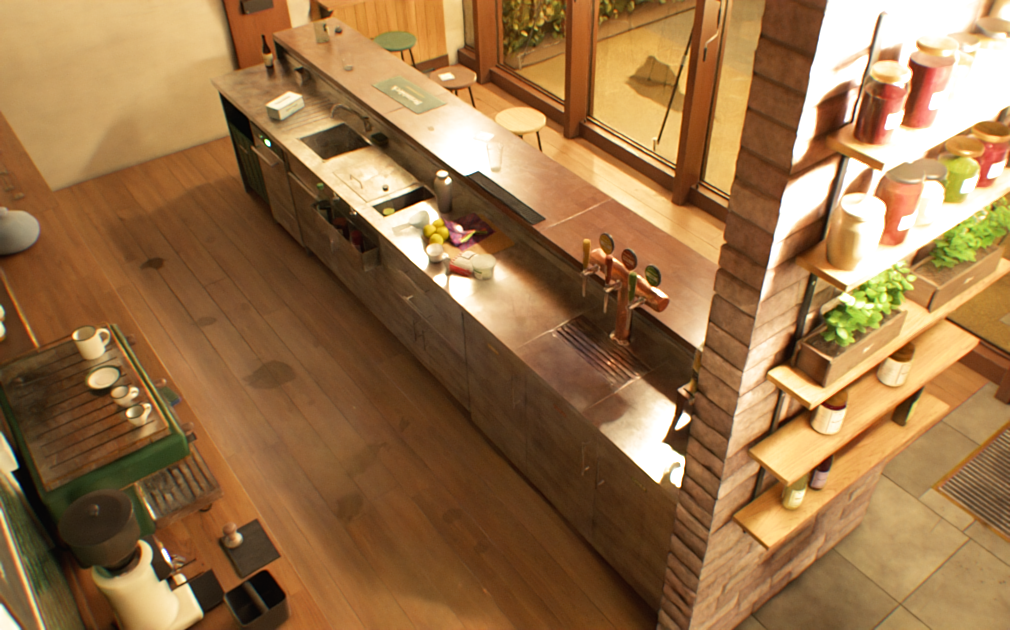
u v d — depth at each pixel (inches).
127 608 101.21
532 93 287.06
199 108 266.11
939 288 102.31
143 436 109.56
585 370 142.86
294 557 157.24
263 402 186.90
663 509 128.87
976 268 105.96
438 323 171.04
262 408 185.55
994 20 80.93
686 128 228.49
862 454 122.76
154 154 264.92
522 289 159.46
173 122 263.39
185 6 247.98
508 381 155.55
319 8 272.96
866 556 156.52
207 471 121.65
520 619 147.46
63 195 250.41
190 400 187.58
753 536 113.03
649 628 146.05
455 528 161.58
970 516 162.94
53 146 245.58
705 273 150.79
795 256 88.45
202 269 223.17
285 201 222.07
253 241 232.53
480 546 158.53
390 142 201.58
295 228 224.91
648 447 130.07
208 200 247.97
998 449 175.31
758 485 115.12
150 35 246.19
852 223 80.90
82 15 232.70
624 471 133.86
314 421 182.52
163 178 257.14
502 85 299.36
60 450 107.88
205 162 264.08
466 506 165.34
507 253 168.09
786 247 85.54
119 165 260.06
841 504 146.63
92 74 242.03
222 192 251.16
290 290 216.38
